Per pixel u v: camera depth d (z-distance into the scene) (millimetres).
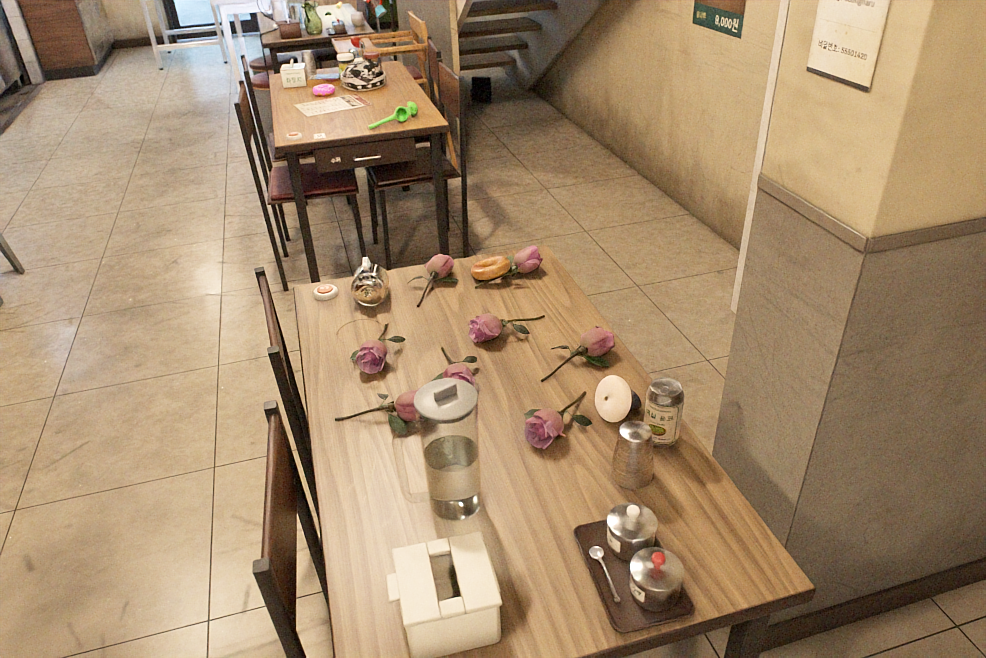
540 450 1338
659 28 3808
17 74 6605
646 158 4229
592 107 4837
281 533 1103
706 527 1171
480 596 973
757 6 3011
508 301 1784
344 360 1603
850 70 1126
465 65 5959
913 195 1136
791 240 1345
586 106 4931
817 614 1738
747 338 1549
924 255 1209
